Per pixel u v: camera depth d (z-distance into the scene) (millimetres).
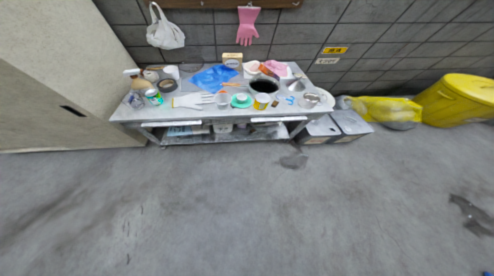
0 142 1052
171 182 1085
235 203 993
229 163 1195
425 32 1092
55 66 591
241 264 789
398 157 1249
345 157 1244
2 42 451
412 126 1420
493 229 907
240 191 1046
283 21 955
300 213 956
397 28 1050
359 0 876
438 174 1149
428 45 1198
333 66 1336
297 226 908
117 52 945
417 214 959
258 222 920
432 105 1419
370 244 852
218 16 904
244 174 1133
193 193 1034
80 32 702
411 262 801
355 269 780
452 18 1011
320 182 1096
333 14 937
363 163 1207
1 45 448
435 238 874
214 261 796
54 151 1255
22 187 1050
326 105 833
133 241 850
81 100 693
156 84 903
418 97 1557
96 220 919
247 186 1071
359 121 1201
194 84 968
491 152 1293
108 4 813
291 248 836
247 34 934
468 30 1101
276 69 1115
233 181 1095
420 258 813
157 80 974
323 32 1040
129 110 788
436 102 1388
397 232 892
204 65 1157
